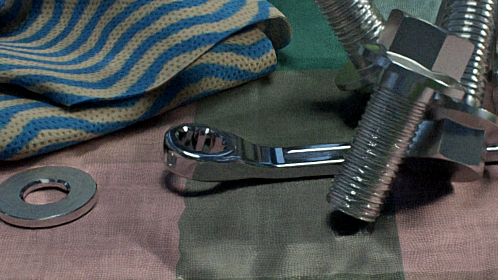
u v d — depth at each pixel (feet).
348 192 1.180
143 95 1.375
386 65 1.142
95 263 1.176
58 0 1.544
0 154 1.308
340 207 1.185
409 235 1.190
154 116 1.405
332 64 1.503
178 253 1.183
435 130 1.206
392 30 1.166
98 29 1.481
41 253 1.194
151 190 1.281
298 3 1.652
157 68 1.387
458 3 1.256
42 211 1.235
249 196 1.261
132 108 1.366
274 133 1.369
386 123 1.170
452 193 1.248
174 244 1.196
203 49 1.386
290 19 1.618
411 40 1.150
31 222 1.226
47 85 1.349
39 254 1.193
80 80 1.365
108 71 1.397
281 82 1.470
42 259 1.185
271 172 1.275
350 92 1.441
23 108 1.335
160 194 1.273
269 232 1.205
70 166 1.327
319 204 1.241
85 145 1.366
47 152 1.338
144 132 1.384
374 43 1.345
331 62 1.508
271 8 1.468
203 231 1.211
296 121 1.389
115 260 1.178
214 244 1.192
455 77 1.168
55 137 1.323
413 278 1.132
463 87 1.173
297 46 1.548
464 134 1.206
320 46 1.546
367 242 1.184
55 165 1.331
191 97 1.410
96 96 1.342
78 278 1.157
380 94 1.175
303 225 1.212
